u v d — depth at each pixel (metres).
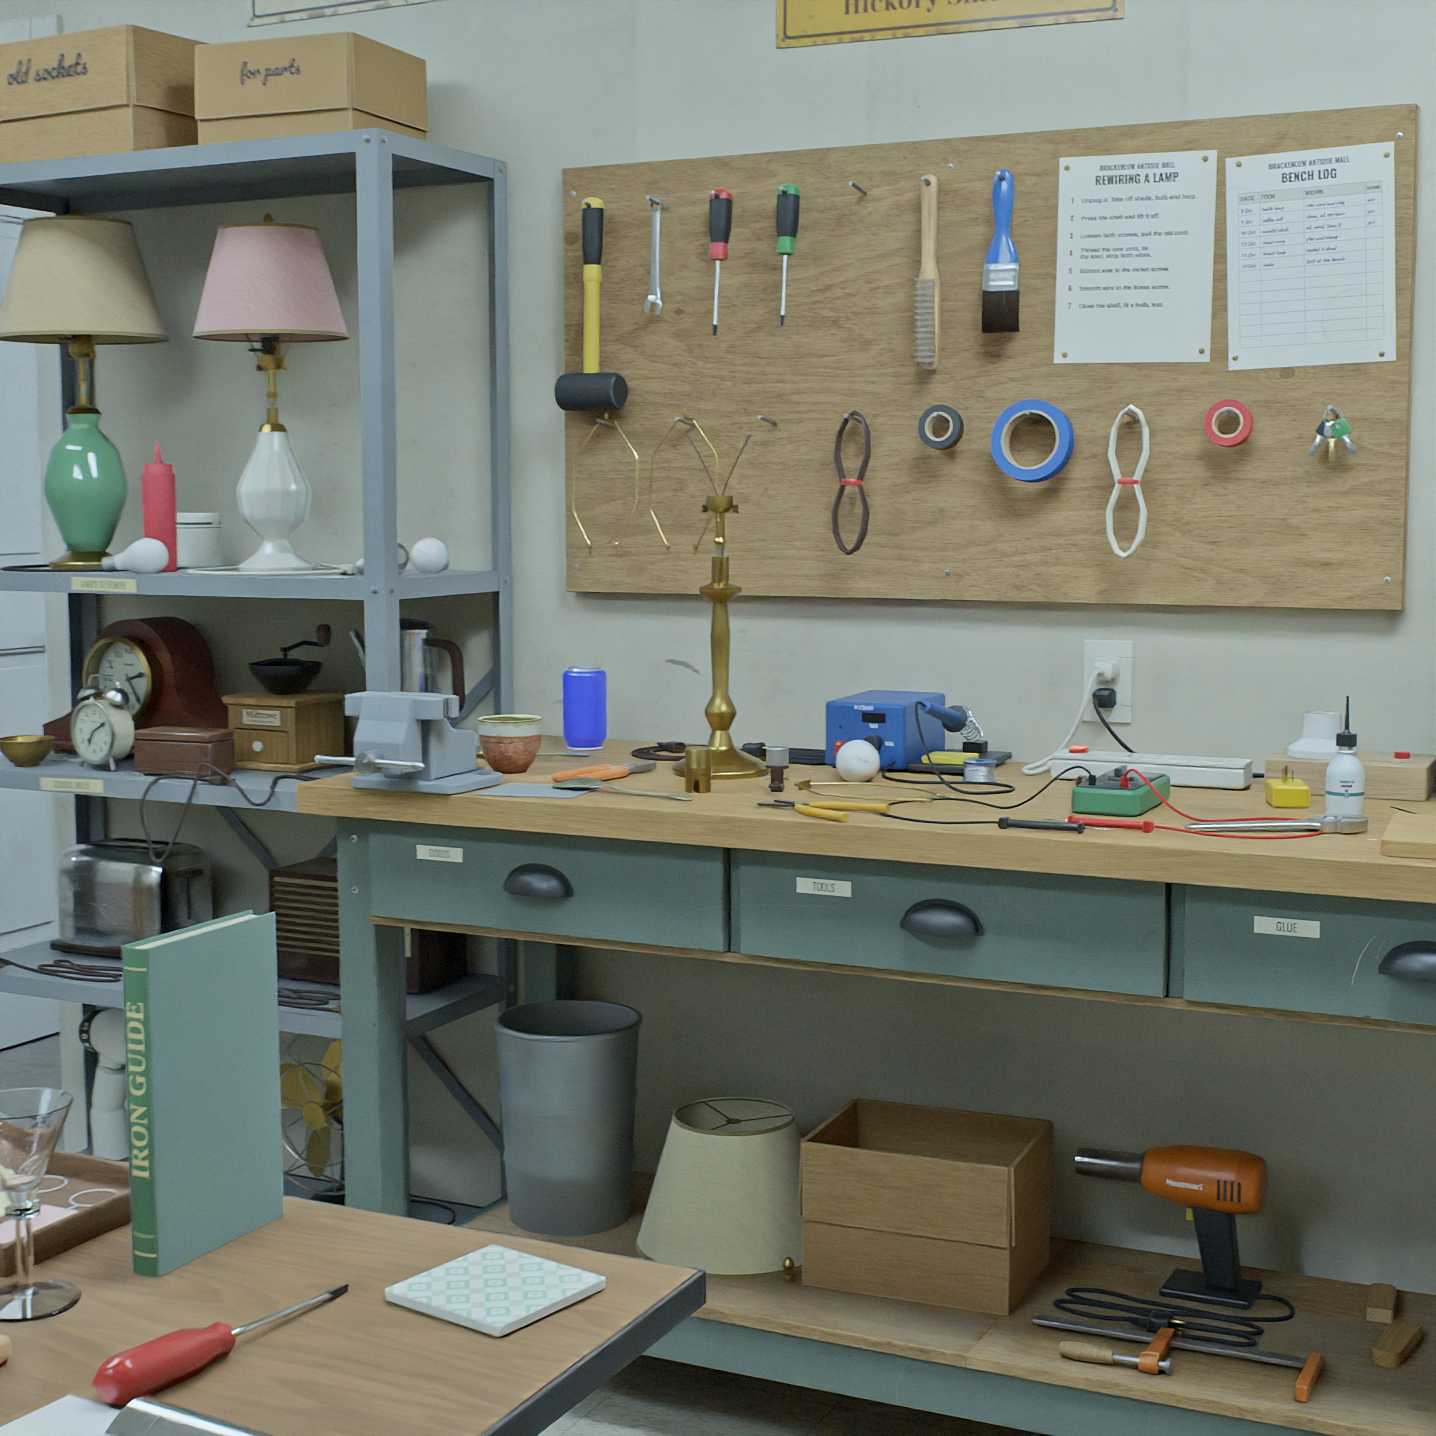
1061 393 2.898
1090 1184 3.021
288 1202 1.500
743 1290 2.808
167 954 1.350
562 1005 3.173
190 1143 1.379
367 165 2.966
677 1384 3.023
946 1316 2.717
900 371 2.997
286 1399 1.173
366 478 3.017
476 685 3.385
